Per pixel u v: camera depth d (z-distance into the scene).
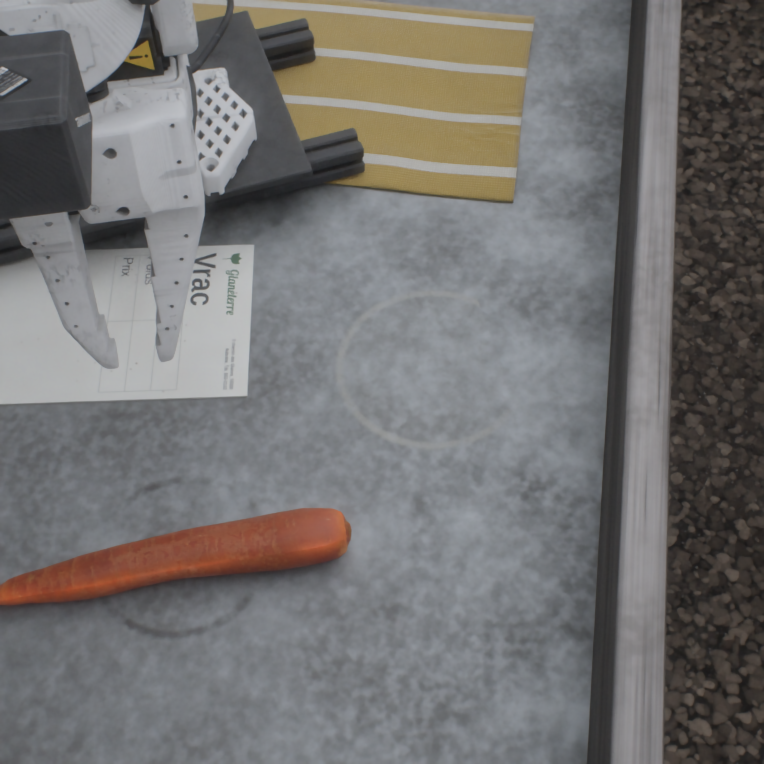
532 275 0.688
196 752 0.540
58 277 0.442
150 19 0.580
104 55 0.399
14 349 0.667
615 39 0.798
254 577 0.587
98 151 0.405
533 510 0.604
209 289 0.687
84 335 0.457
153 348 0.665
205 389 0.648
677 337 1.728
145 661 0.565
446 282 0.687
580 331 0.665
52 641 0.572
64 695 0.557
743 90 2.006
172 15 0.572
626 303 0.581
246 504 0.610
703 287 1.777
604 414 0.634
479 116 0.757
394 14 0.815
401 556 0.591
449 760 0.535
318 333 0.669
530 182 0.729
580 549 0.591
